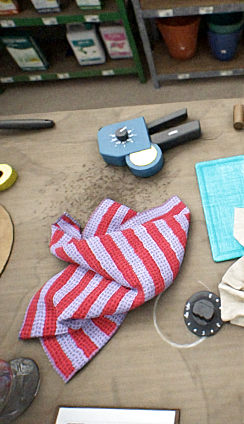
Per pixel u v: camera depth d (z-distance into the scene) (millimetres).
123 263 425
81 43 1839
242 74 2091
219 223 502
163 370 385
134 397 369
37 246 492
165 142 584
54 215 526
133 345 403
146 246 449
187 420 355
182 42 1871
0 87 2032
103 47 1965
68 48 2112
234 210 516
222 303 426
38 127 646
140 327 415
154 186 557
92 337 406
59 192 555
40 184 567
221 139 622
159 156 559
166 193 547
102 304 401
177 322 418
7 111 1936
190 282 450
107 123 661
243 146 608
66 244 445
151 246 450
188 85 2037
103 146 573
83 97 1997
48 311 416
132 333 411
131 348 401
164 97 1970
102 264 425
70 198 546
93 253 431
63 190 557
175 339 405
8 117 683
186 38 1853
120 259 429
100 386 377
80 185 563
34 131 653
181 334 409
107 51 2076
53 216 525
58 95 2018
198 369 384
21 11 1676
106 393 373
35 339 411
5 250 486
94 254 431
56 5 1631
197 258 472
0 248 488
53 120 672
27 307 427
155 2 1612
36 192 556
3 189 561
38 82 2111
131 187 557
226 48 1878
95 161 597
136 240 452
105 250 434
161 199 539
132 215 505
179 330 412
